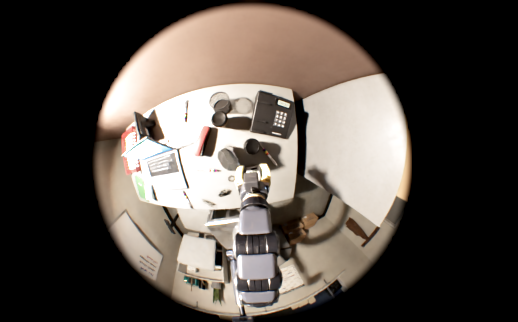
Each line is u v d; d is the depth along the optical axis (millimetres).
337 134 356
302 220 1653
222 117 329
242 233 93
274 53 167
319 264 624
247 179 144
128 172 290
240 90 402
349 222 885
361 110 161
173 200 463
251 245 78
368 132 159
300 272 627
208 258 538
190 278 362
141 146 199
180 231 1309
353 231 697
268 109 398
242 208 137
